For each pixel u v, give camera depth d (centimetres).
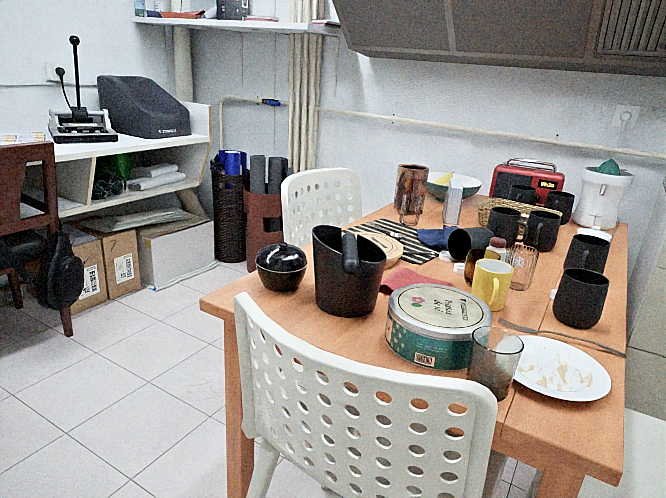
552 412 73.8
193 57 291.0
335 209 179.2
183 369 193.9
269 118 274.7
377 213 165.8
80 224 235.7
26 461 146.6
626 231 166.9
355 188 182.2
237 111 285.5
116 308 235.0
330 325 93.3
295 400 77.2
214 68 285.0
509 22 169.6
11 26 207.7
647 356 153.6
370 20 196.0
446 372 81.5
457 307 87.2
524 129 205.9
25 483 139.4
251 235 270.8
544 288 116.9
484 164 219.0
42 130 229.5
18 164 167.8
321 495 142.6
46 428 159.6
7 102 213.6
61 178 212.0
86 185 203.5
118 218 239.3
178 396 178.7
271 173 264.1
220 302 98.7
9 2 204.9
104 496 137.2
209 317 233.3
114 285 241.6
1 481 139.5
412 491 93.1
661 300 146.8
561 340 94.3
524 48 176.3
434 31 187.0
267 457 101.1
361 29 202.4
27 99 220.4
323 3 234.1
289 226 146.9
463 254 130.9
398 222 158.0
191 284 264.9
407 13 185.0
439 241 134.1
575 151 198.2
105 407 170.6
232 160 273.0
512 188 172.5
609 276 127.2
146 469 146.9
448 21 179.9
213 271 282.6
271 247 104.5
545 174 176.4
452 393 62.8
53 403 170.7
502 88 205.7
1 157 161.2
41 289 183.4
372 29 199.8
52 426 160.6
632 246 197.6
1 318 219.6
